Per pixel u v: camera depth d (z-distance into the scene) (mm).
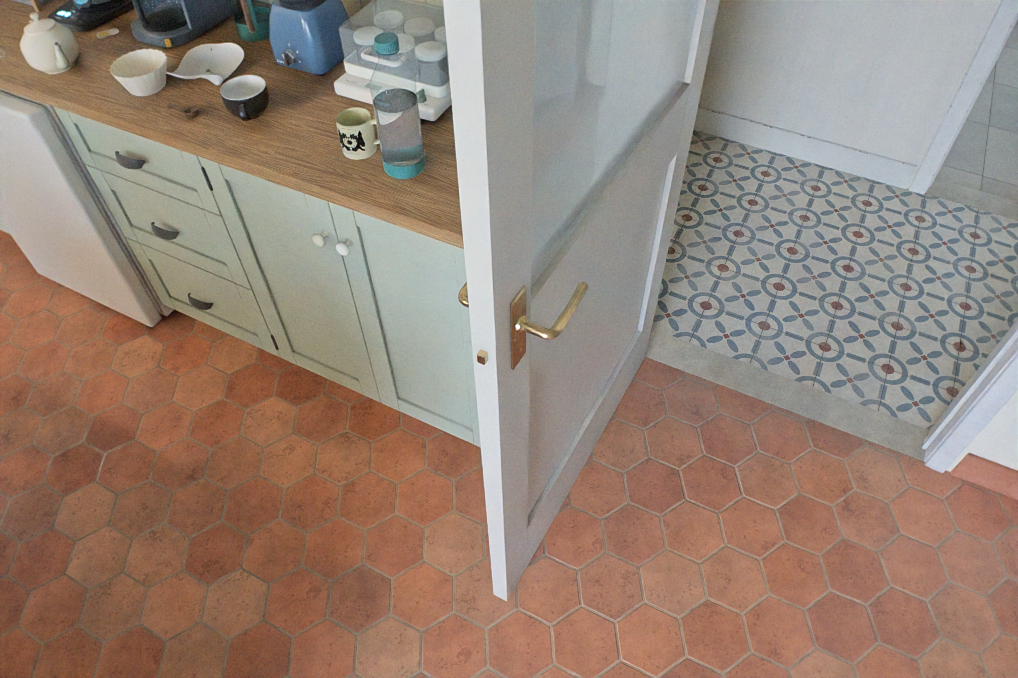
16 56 1820
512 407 1192
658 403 2181
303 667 1715
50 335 2398
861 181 2833
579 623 1771
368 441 2115
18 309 2477
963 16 2292
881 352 2288
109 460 2086
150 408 2202
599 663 1710
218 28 1876
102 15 1901
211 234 1860
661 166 1490
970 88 2424
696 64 1426
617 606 1796
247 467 2066
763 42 2671
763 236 2638
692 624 1763
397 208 1396
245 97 1626
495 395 1102
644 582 1833
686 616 1776
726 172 2878
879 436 2090
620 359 1987
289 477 2043
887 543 1882
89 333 2400
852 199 2764
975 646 1708
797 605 1786
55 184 1920
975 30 2304
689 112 1532
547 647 1736
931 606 1773
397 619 1785
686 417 2147
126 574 1866
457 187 1433
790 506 1957
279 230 1688
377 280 1641
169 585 1847
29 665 1719
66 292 2525
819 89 2696
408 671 1706
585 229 1178
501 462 1260
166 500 2002
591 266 1298
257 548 1909
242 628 1775
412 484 2023
